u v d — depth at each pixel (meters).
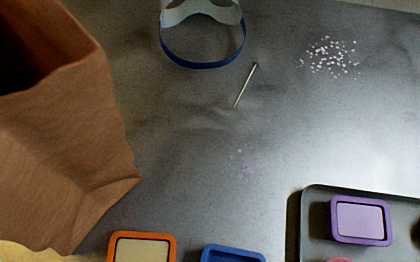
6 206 0.277
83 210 0.480
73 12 0.667
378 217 0.530
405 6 1.945
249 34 0.684
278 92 0.640
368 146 0.614
